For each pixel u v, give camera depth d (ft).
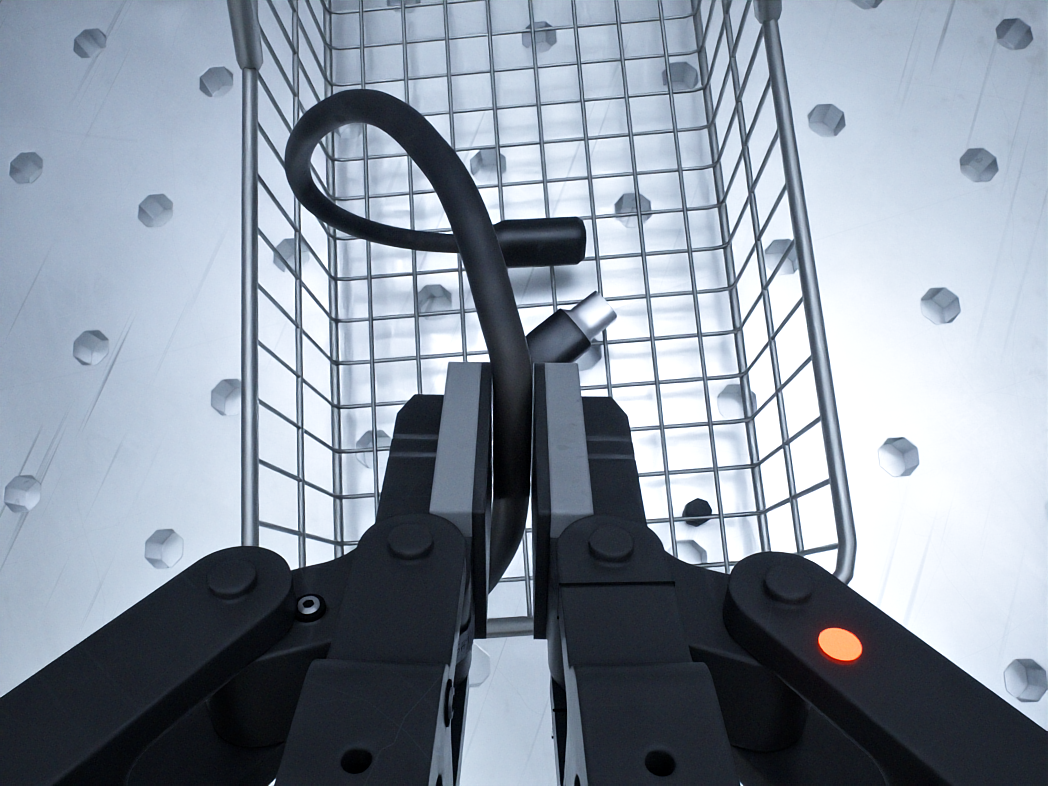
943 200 0.969
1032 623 0.869
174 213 1.013
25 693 0.271
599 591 0.310
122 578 0.925
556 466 0.373
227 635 0.292
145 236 1.009
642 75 1.021
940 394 0.923
